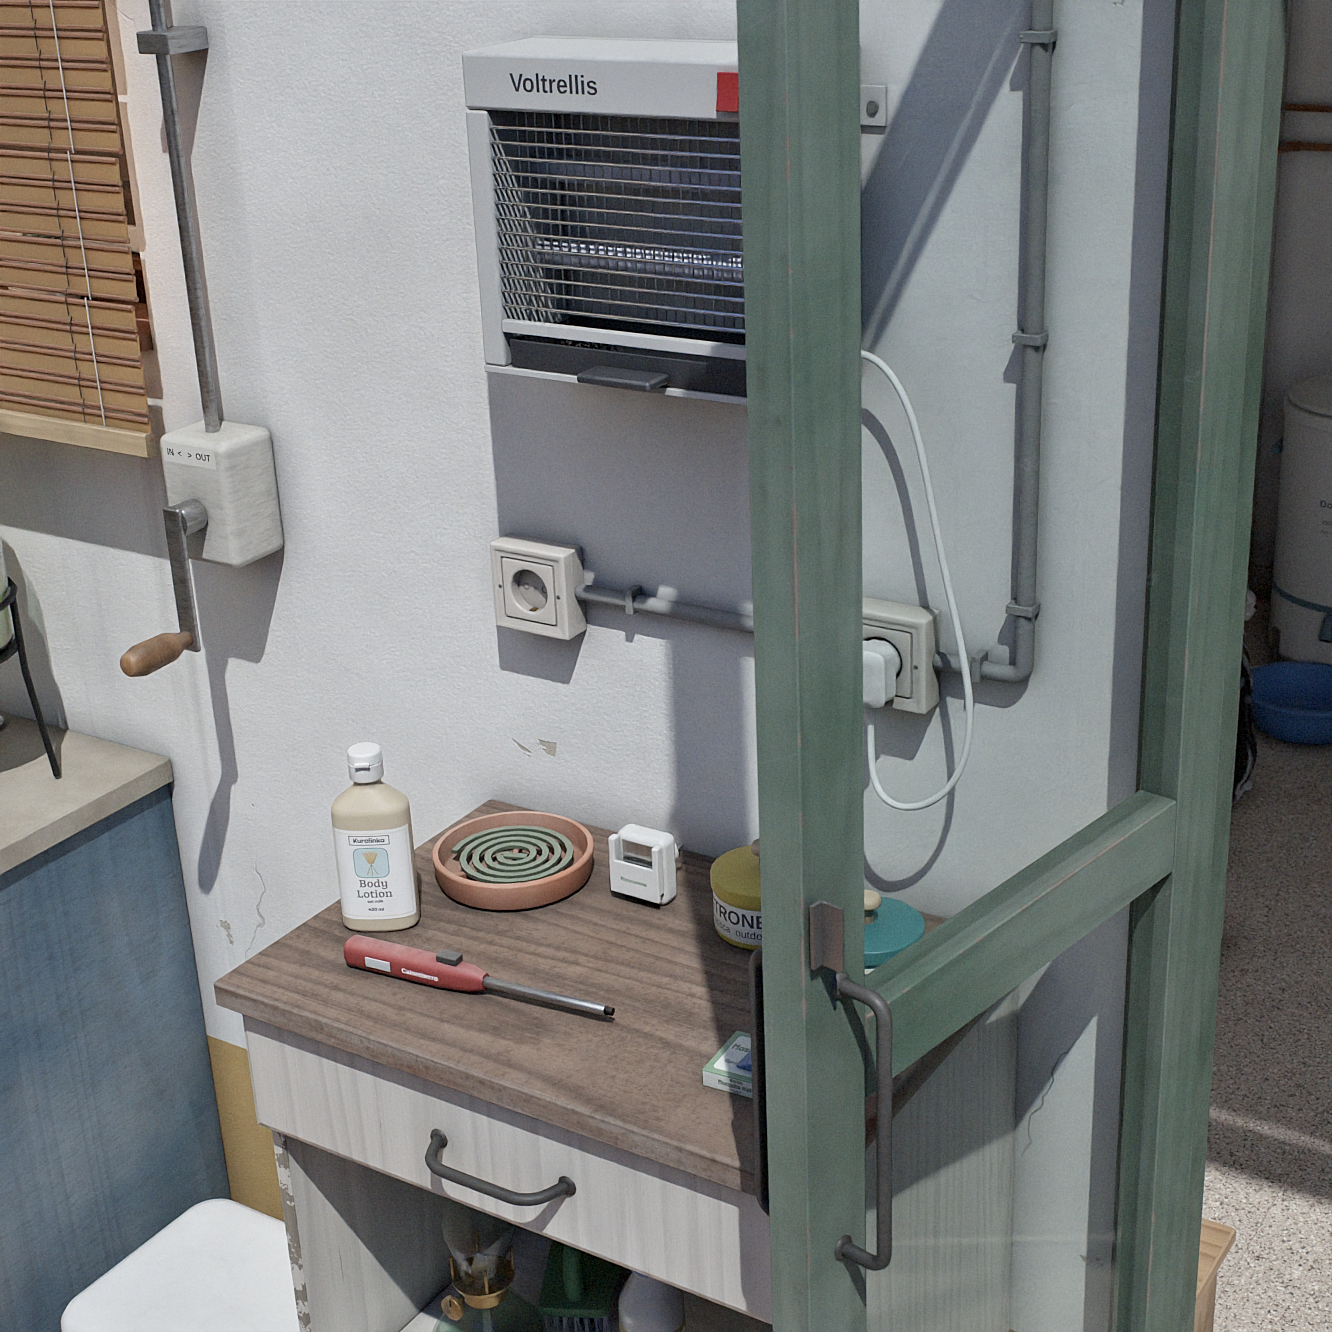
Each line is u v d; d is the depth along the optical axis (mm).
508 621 1937
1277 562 4359
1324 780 3979
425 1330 2057
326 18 1844
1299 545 4261
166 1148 2447
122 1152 2385
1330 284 4535
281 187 1942
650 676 1907
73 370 2089
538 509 1910
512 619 1934
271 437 2065
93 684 2358
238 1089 2480
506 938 1816
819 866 1236
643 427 1813
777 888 1242
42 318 2085
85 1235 2357
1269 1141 2947
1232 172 1408
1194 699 1554
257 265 1994
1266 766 4045
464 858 1908
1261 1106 3024
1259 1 1381
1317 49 4378
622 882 1855
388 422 1973
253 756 2251
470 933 1826
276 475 2080
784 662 1178
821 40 1060
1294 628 4327
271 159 1937
